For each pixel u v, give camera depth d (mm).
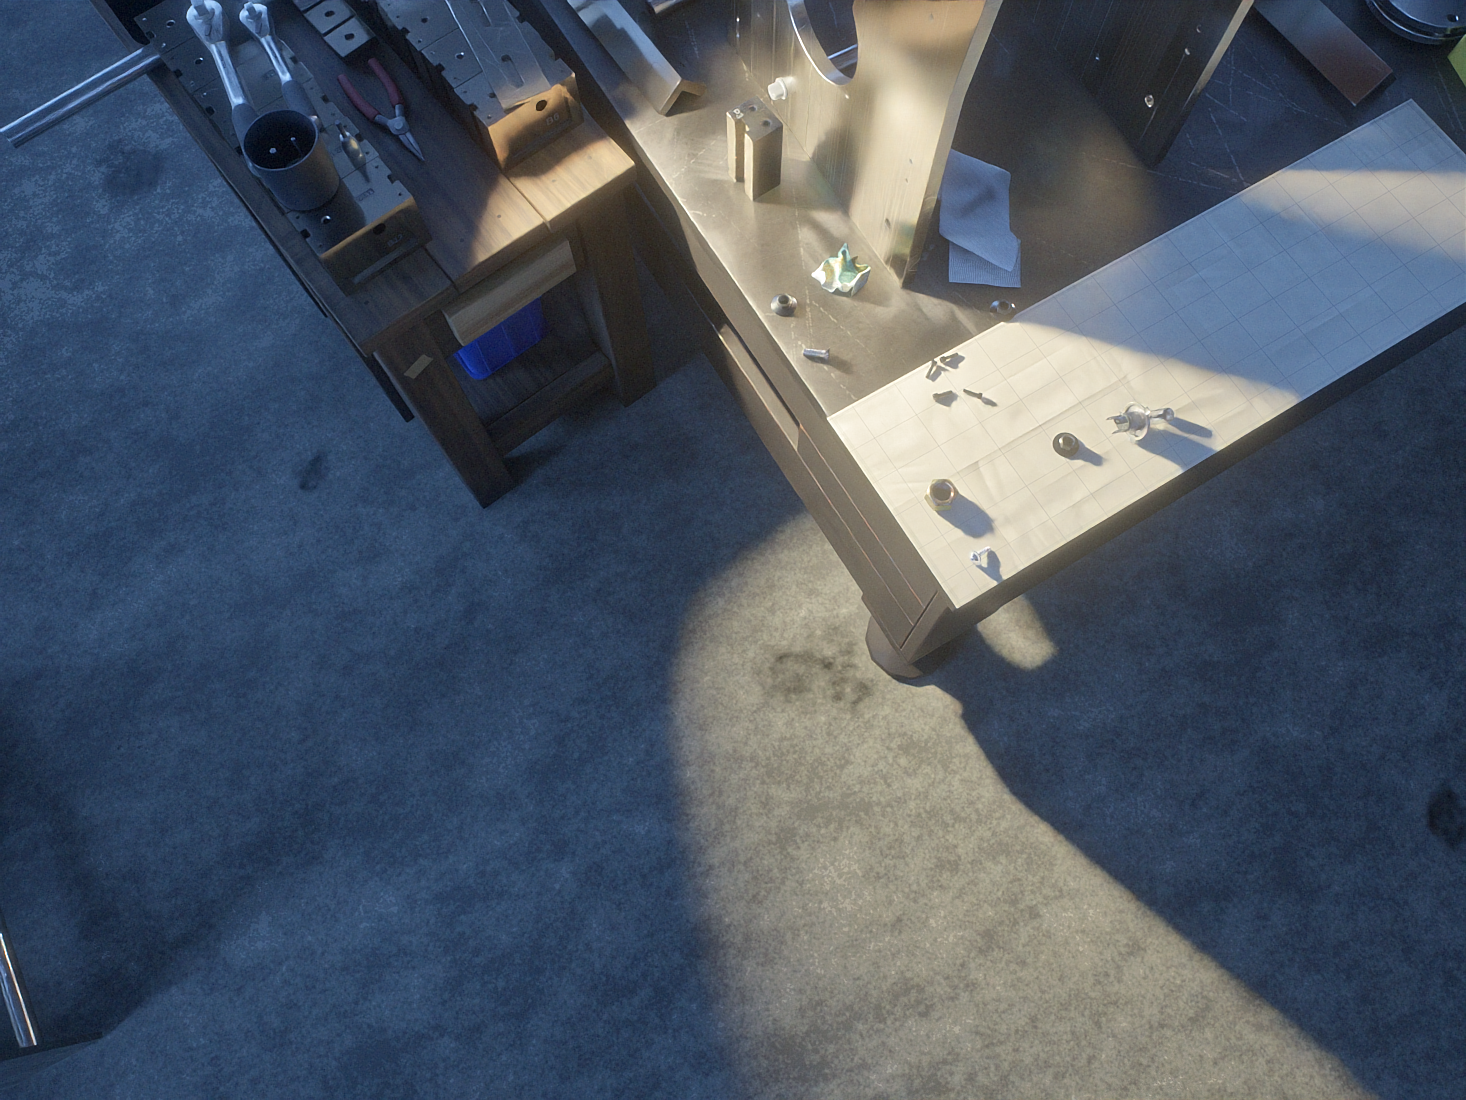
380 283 1250
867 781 1685
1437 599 1779
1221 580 1788
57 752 1695
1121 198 1289
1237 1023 1575
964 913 1624
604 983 1592
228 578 1786
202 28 1232
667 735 1707
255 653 1746
